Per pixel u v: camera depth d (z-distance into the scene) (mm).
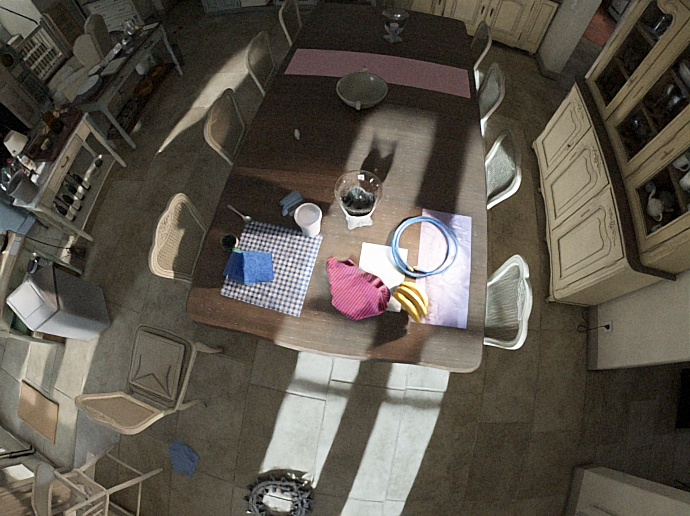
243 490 1676
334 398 1920
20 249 1431
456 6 2856
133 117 2489
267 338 1322
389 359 1295
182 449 1741
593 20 4110
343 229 1493
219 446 1780
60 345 1904
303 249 1457
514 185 1435
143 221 2345
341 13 2208
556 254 2057
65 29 3212
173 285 2161
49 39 3127
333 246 1464
